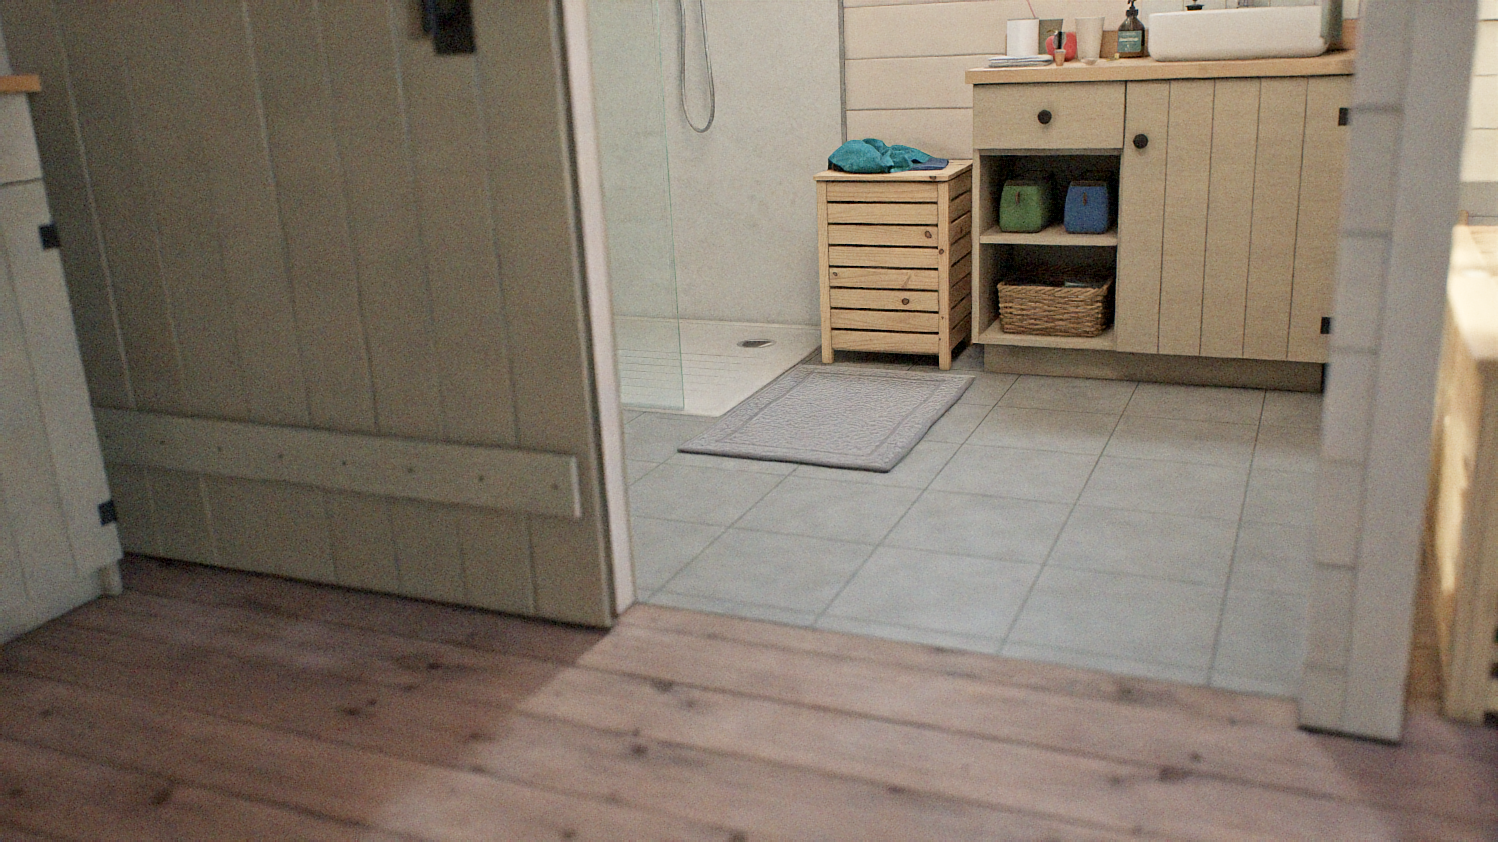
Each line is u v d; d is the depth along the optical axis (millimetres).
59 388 2161
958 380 3354
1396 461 1579
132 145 2187
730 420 3120
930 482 2672
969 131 3636
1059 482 2636
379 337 2096
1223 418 2978
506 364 2010
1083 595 2133
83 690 1988
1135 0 3282
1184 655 1923
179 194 2178
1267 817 1539
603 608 2075
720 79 3878
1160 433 2898
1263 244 3016
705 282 4099
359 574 2269
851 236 3476
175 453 2342
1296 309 3029
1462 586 1663
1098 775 1638
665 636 2065
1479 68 2637
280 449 2234
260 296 2171
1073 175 3547
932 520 2475
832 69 3732
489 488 2074
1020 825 1548
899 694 1855
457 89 1899
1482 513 1628
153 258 2244
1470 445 1718
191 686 1985
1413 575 1610
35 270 2104
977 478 2681
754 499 2629
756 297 4043
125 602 2296
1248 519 2404
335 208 2055
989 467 2741
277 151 2067
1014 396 3224
